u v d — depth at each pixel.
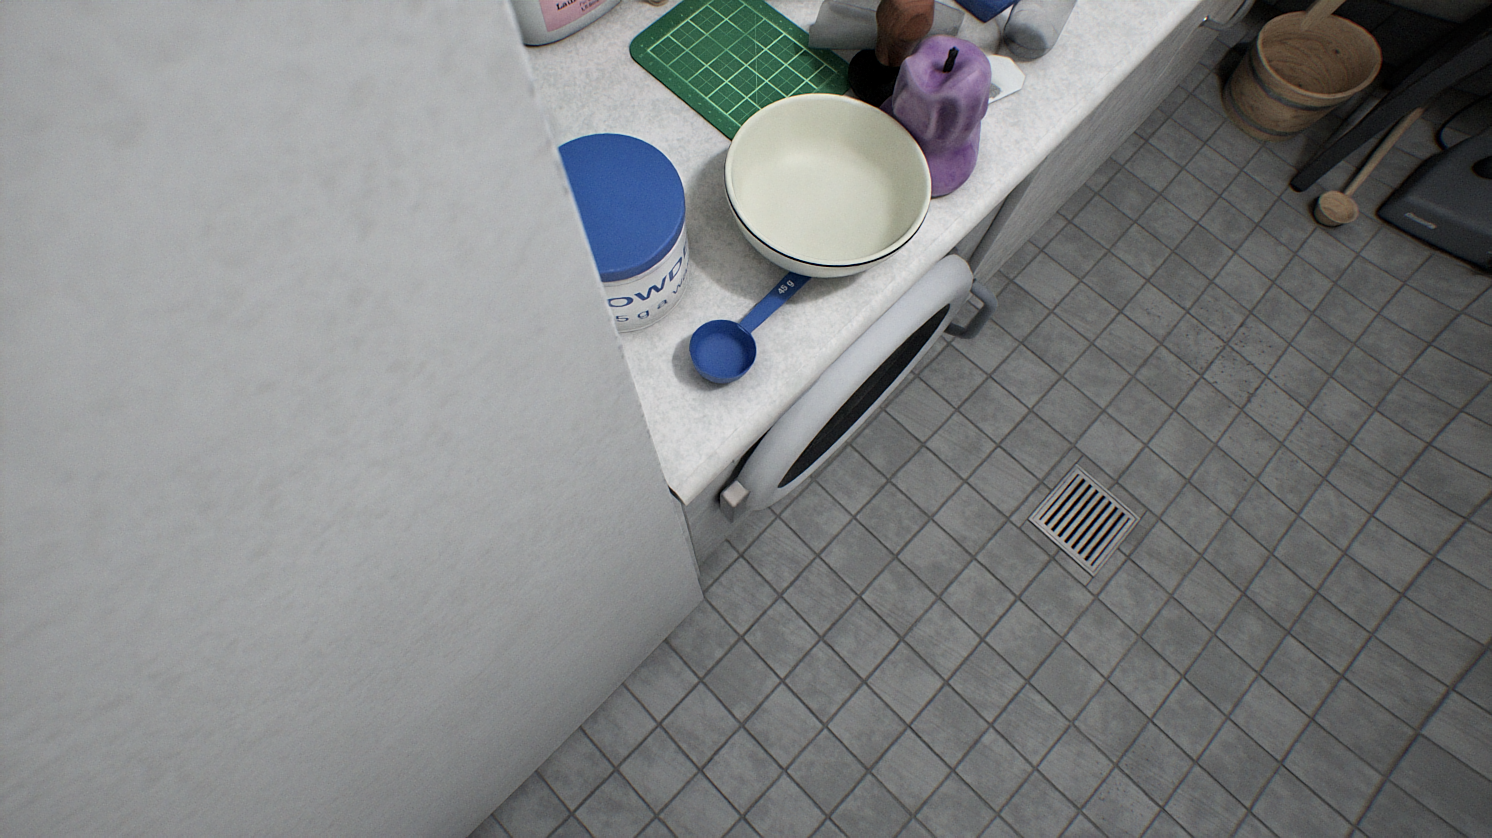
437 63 0.136
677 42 0.722
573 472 0.348
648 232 0.533
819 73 0.707
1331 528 1.435
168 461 0.153
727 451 0.589
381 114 0.134
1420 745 1.311
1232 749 1.305
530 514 0.344
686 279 0.621
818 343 0.615
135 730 0.216
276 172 0.126
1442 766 1.303
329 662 0.291
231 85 0.110
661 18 0.732
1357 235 1.659
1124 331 1.586
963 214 0.656
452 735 0.563
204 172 0.116
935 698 1.348
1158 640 1.373
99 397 0.129
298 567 0.223
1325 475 1.474
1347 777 1.292
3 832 0.209
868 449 1.507
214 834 0.329
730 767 1.315
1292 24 1.684
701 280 0.637
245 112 0.115
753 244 0.589
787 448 0.906
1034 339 1.583
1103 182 1.713
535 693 0.709
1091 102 0.700
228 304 0.138
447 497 0.266
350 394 0.184
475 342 0.209
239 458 0.170
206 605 0.200
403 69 0.131
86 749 0.205
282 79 0.115
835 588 1.416
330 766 0.388
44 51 0.091
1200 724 1.320
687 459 0.583
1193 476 1.477
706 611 1.405
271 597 0.223
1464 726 1.324
